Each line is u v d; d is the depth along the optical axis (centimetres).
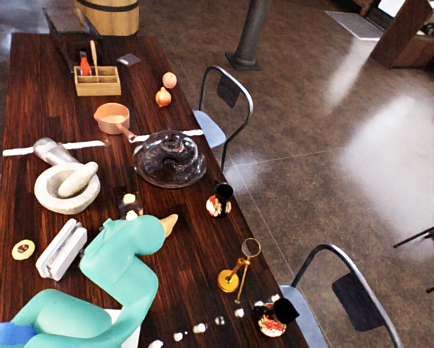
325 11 609.3
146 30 391.0
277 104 341.0
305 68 417.7
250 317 91.5
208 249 103.7
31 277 85.7
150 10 434.2
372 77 445.8
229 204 109.9
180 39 394.9
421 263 233.3
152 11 433.4
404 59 467.5
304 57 441.2
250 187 247.9
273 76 382.7
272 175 262.9
